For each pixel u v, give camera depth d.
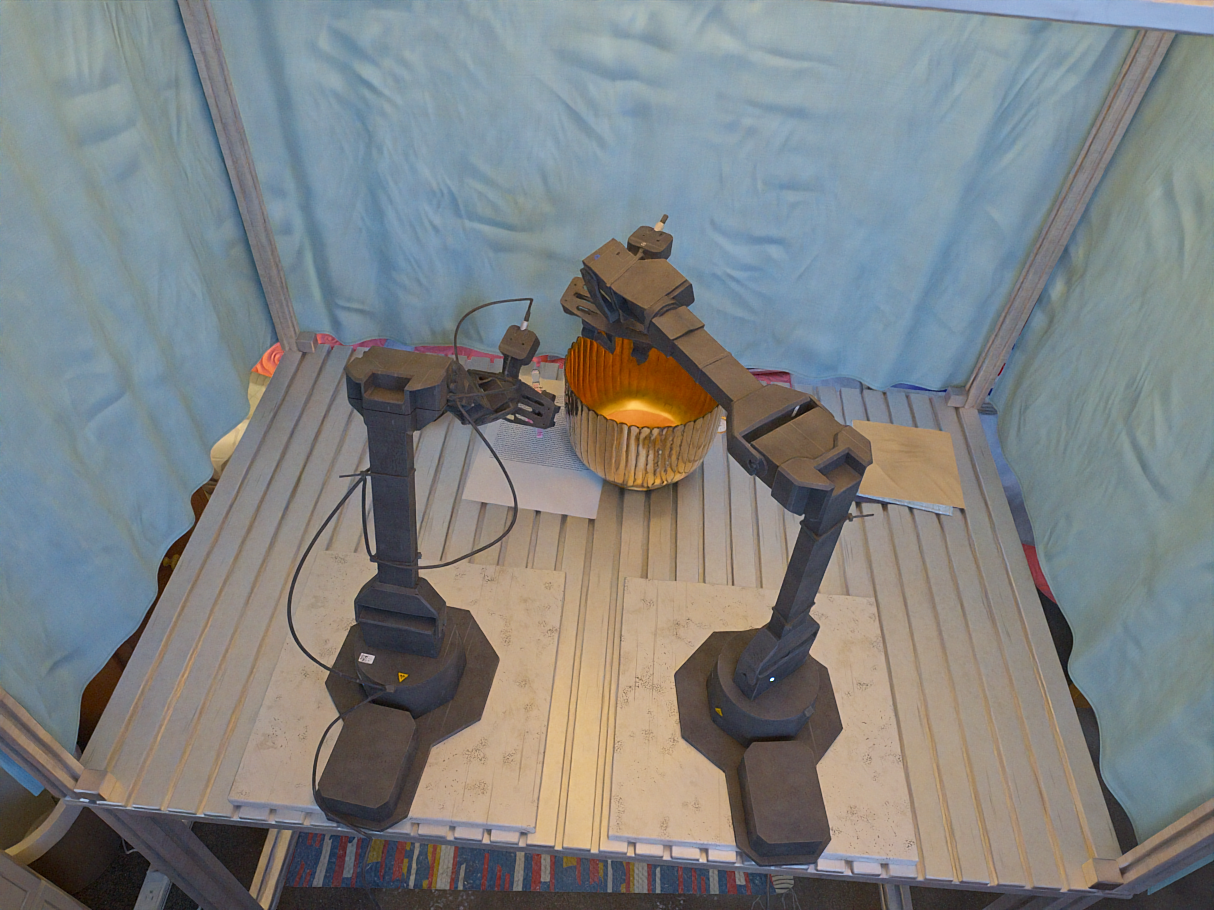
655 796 0.985
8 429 0.849
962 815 1.005
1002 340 1.378
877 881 1.005
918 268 1.331
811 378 1.524
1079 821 1.018
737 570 1.232
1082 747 1.071
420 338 1.522
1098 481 1.131
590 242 1.340
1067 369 1.240
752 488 1.358
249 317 1.426
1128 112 1.091
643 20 1.106
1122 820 1.924
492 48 1.128
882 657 1.126
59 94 0.906
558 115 1.200
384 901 1.735
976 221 1.282
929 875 0.956
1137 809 0.997
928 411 1.485
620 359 1.381
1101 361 1.166
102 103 0.965
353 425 1.391
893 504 1.334
